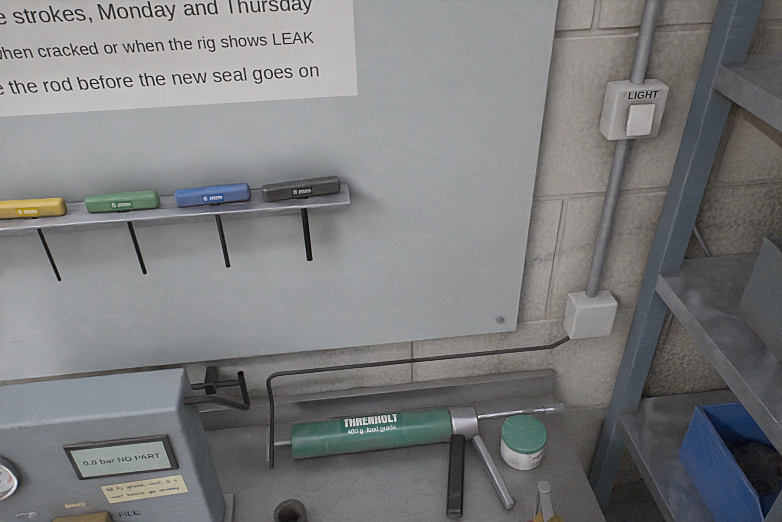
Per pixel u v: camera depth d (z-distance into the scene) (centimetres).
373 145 79.8
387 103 76.8
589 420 121.1
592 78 80.5
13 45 67.8
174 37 69.3
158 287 88.3
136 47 69.5
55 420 70.5
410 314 97.0
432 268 92.3
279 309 93.3
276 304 92.6
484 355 101.9
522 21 73.0
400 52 73.4
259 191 80.4
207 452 84.3
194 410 79.2
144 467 75.8
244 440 104.5
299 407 105.7
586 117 83.6
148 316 91.0
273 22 69.7
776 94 67.4
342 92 75.3
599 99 82.3
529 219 89.4
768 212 96.8
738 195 94.2
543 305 102.3
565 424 120.9
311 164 80.3
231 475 98.9
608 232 92.2
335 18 70.3
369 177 82.4
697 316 86.0
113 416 71.0
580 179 89.1
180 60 70.8
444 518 92.1
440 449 102.3
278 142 78.0
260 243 86.2
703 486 97.7
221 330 94.2
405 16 71.1
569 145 85.7
